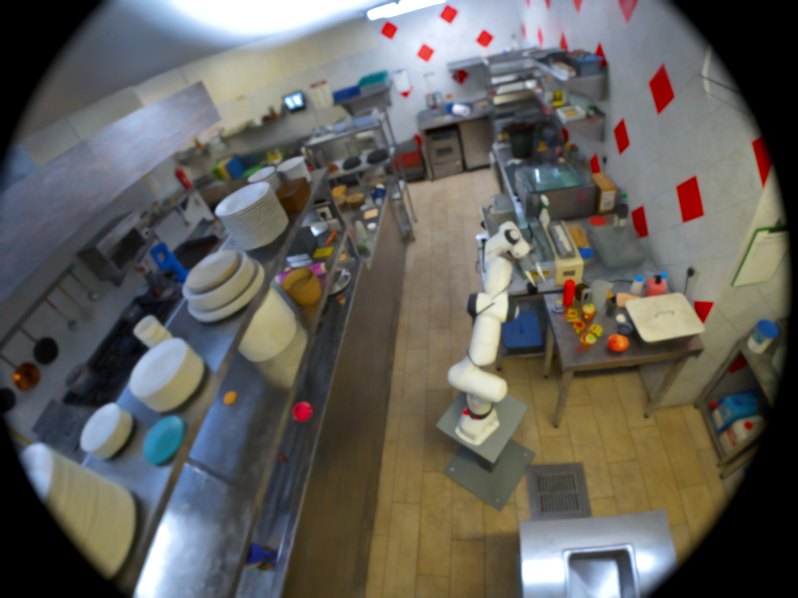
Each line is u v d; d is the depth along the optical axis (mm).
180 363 881
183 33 83
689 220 1426
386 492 2134
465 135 4643
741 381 1696
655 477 1685
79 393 2310
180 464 779
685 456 1694
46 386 2225
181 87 5013
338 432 1707
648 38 1387
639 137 1770
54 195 1702
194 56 923
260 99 5109
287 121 5342
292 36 4406
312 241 2028
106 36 72
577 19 2184
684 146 1349
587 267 1949
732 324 1366
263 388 1371
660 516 982
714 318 1354
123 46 78
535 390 2355
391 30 4256
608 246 2019
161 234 3616
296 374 1384
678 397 1867
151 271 3313
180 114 2778
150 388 852
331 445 1613
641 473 1734
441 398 2536
